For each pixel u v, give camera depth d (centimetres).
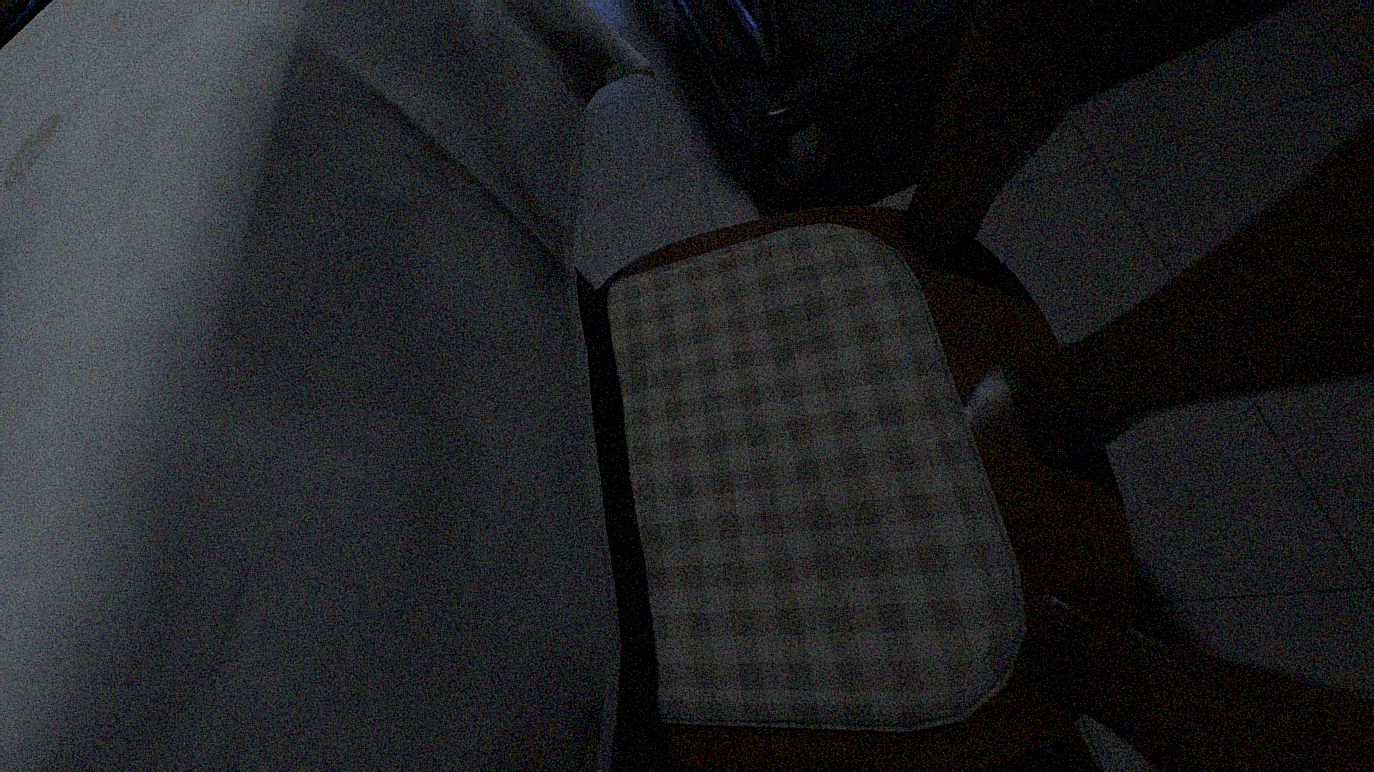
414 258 18.6
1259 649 50.9
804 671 26.0
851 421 28.9
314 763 11.2
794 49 64.3
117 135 13.9
